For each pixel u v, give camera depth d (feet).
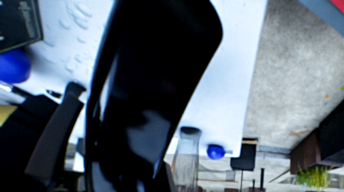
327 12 0.681
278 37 1.679
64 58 0.209
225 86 0.602
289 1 0.988
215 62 0.441
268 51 2.049
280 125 5.358
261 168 14.386
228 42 0.342
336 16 0.691
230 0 0.190
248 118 5.045
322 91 2.979
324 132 4.370
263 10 0.217
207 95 0.674
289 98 3.582
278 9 1.138
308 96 3.326
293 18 1.249
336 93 2.896
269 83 3.062
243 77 0.535
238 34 0.308
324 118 4.275
